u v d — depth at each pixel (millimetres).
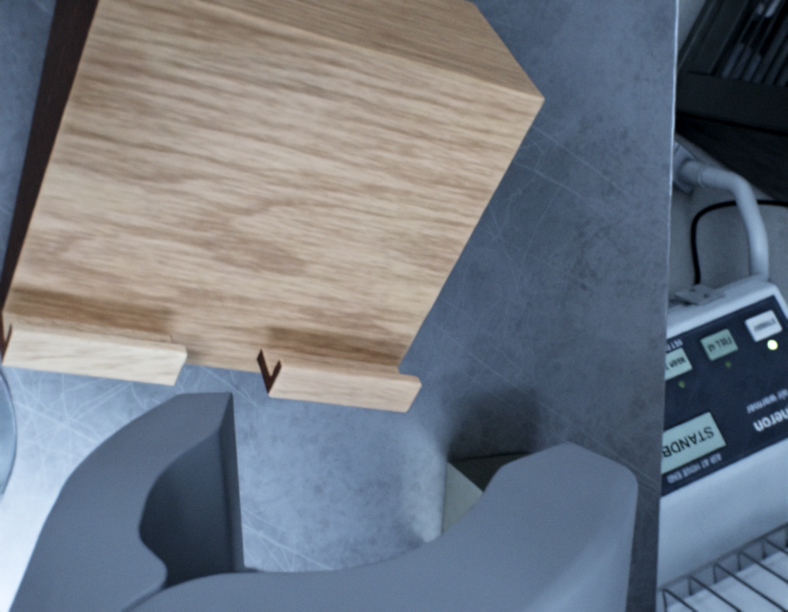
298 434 469
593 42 481
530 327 504
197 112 365
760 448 1219
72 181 367
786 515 1252
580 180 496
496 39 428
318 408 470
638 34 489
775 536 1253
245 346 432
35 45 389
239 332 427
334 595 189
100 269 392
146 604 188
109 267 392
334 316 435
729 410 1225
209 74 358
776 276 1737
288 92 370
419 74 379
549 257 499
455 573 194
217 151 376
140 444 235
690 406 1216
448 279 480
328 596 189
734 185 1374
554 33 472
